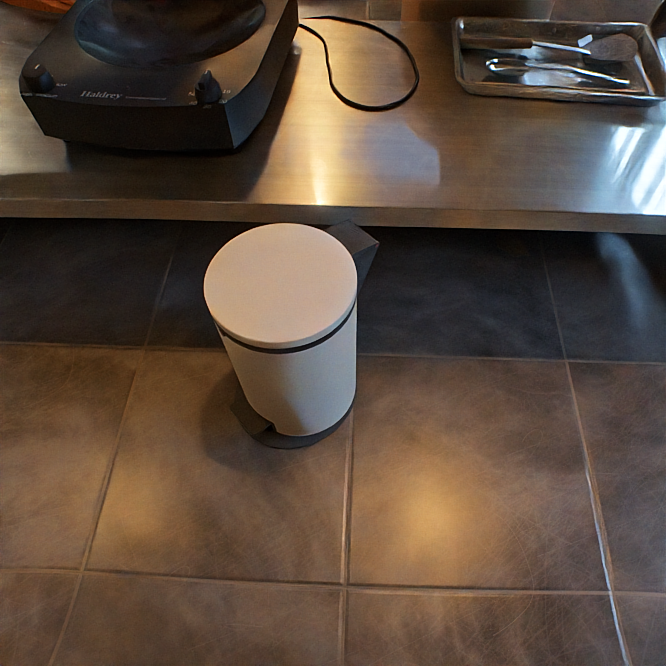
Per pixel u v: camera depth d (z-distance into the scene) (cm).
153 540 66.5
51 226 97.3
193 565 65.0
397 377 80.0
